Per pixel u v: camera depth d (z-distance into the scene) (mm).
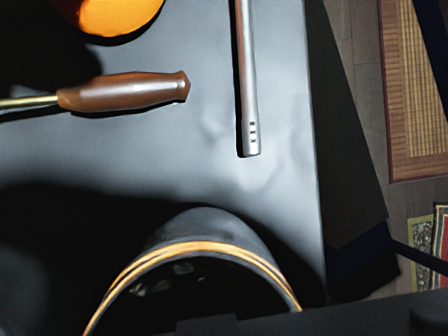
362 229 859
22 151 146
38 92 146
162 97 140
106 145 150
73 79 148
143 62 151
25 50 145
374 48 1116
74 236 149
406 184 1144
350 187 852
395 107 1125
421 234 1159
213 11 155
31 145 146
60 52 147
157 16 152
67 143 148
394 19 1117
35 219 147
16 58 144
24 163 146
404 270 1150
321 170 841
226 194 158
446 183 1163
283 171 161
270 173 160
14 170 145
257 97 159
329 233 862
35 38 145
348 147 849
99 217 151
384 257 1139
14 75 144
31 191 146
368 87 1116
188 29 154
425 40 264
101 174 150
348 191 852
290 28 160
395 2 1116
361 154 854
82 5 122
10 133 145
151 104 141
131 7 129
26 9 144
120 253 152
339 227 851
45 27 146
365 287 1133
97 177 150
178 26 153
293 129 161
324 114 838
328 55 836
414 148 1138
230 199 158
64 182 148
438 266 773
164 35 152
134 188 152
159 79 137
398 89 1125
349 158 850
